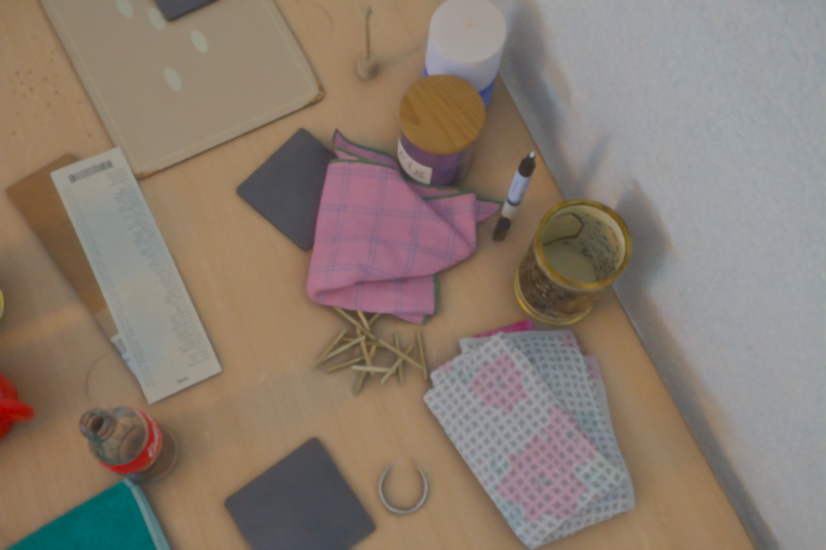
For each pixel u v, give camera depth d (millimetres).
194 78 909
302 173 877
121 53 914
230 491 780
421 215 850
